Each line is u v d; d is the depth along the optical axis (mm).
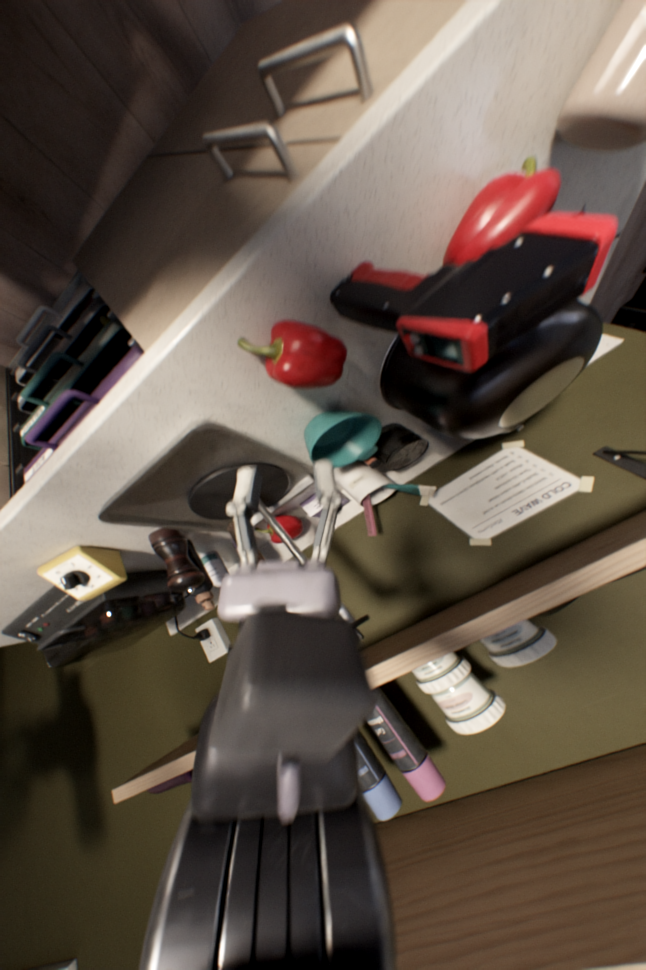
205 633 750
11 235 621
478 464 585
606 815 328
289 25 379
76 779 887
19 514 333
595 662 432
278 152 241
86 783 862
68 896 779
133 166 617
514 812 389
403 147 212
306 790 86
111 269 462
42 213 615
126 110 559
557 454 526
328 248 246
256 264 232
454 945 286
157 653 870
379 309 244
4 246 629
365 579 631
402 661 349
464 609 421
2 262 646
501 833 370
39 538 379
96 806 819
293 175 256
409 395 397
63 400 377
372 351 367
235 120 377
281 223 221
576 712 427
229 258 278
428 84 191
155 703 820
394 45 242
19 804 985
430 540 589
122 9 480
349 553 665
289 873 75
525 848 338
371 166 213
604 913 254
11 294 693
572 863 301
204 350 271
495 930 281
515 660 343
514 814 386
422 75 188
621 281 1823
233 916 68
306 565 140
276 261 237
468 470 591
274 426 402
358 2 298
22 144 540
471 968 264
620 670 418
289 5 401
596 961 230
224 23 530
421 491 529
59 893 796
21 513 333
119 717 872
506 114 223
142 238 429
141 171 548
